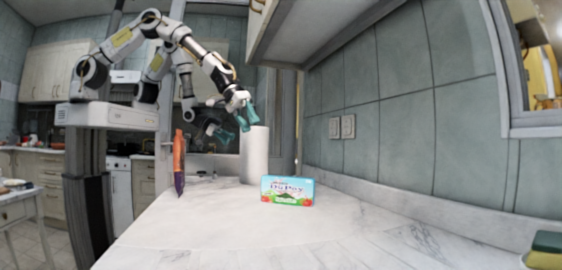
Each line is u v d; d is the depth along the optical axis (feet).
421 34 1.494
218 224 1.423
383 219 1.538
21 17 4.609
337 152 2.820
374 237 1.226
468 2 1.019
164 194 2.072
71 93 1.740
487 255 0.747
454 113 1.252
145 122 2.699
